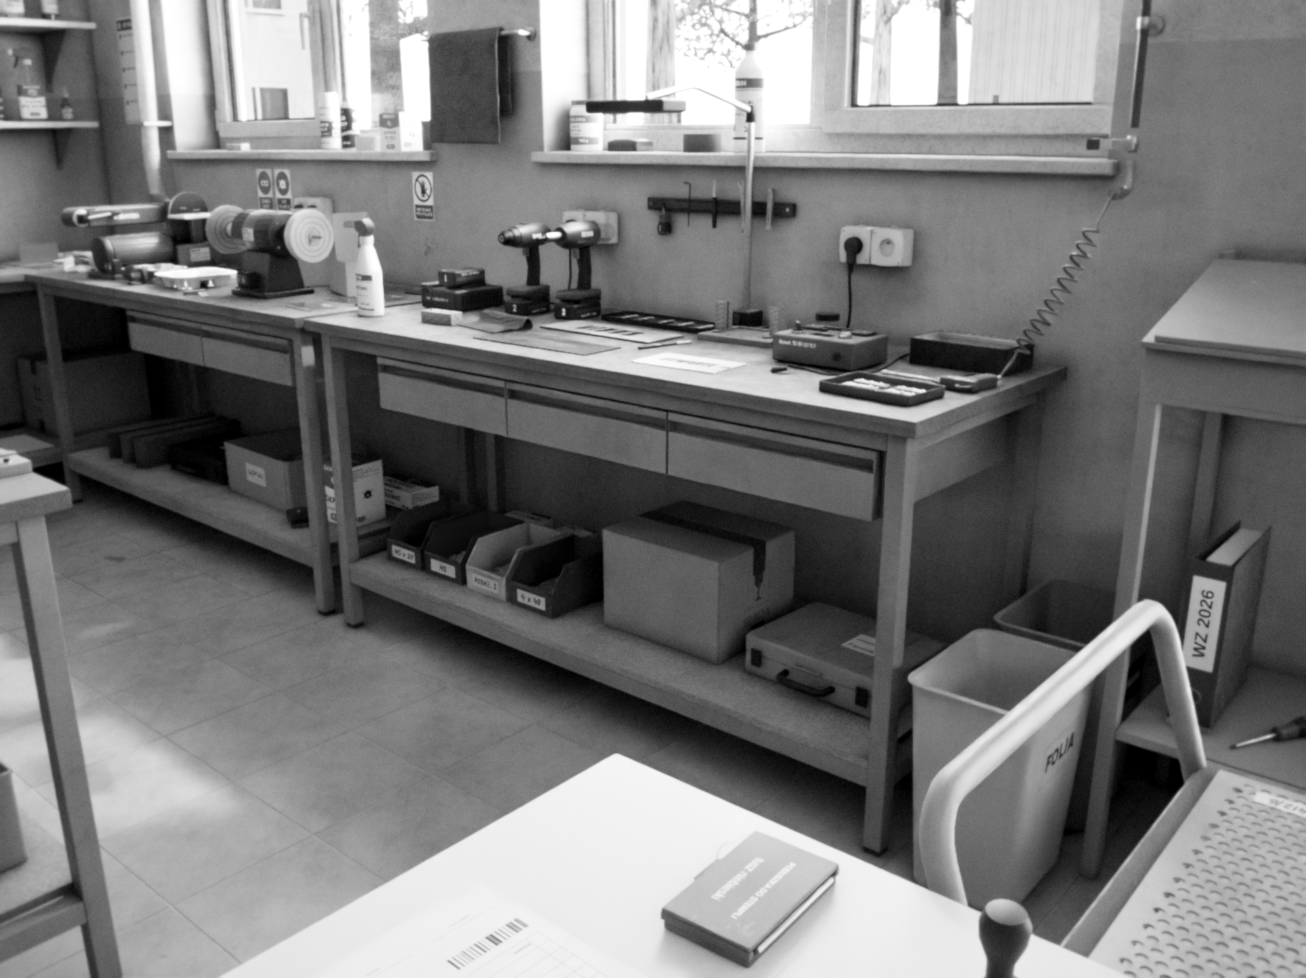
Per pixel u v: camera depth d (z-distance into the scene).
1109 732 2.089
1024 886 2.095
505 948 0.713
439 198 3.636
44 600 1.689
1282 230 2.126
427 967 0.696
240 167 4.330
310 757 2.620
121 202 5.000
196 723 2.770
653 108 2.380
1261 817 1.048
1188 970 0.854
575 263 3.317
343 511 3.204
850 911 0.748
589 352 2.564
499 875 0.786
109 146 4.964
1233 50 2.110
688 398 2.307
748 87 2.901
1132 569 1.995
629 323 2.963
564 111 3.329
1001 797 1.991
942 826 0.789
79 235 5.000
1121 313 2.354
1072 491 2.507
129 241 4.007
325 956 0.706
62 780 1.761
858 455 2.076
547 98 3.270
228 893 2.141
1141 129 2.248
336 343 3.051
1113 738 2.087
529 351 2.595
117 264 3.941
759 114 2.926
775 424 2.183
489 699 2.895
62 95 4.720
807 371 2.371
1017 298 2.491
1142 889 0.949
